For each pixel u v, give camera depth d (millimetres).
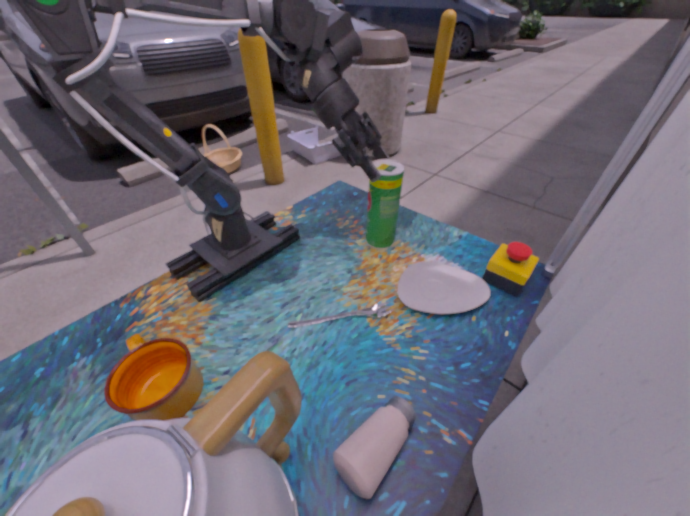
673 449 122
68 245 1880
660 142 363
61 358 454
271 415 391
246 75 1940
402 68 2384
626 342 163
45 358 454
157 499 153
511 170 2646
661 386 139
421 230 697
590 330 207
